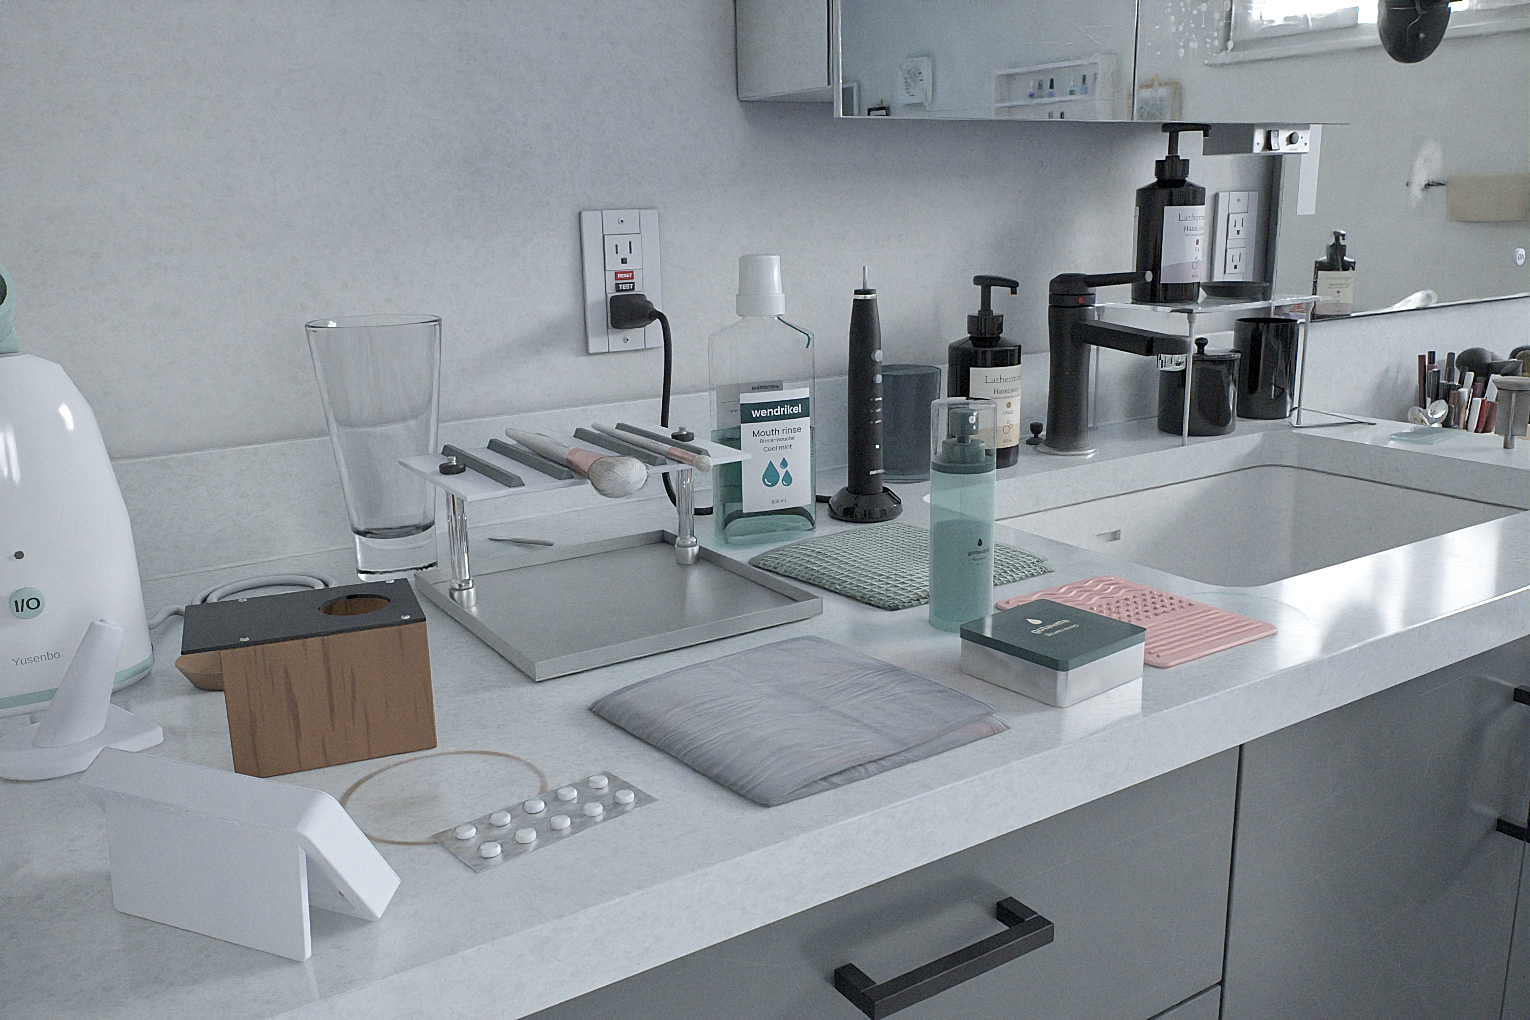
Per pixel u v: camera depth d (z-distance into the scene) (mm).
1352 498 1281
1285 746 731
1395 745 797
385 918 465
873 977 584
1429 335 1698
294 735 580
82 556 661
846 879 535
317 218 916
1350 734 766
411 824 534
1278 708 684
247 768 575
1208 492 1301
